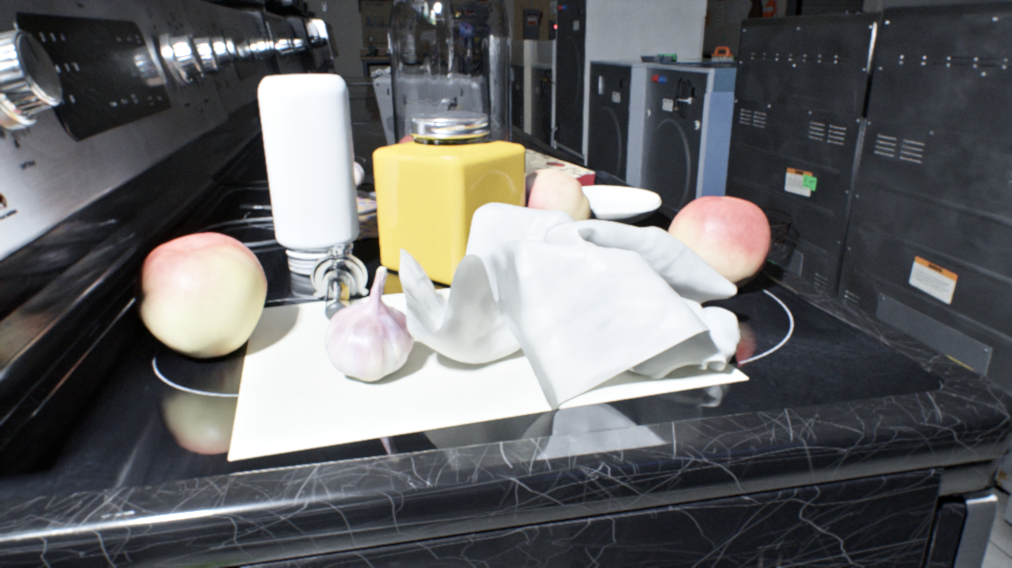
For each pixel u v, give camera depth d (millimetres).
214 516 304
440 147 565
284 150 560
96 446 353
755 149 2551
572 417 376
